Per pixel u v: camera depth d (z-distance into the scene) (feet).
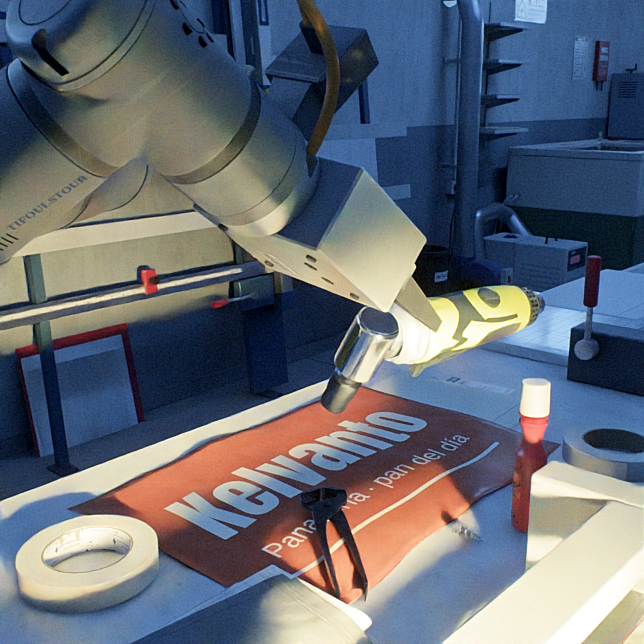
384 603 2.445
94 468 3.324
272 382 12.770
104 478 3.238
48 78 1.119
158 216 11.786
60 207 1.249
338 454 3.438
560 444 3.542
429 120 16.236
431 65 15.992
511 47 18.034
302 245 1.402
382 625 2.344
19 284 10.374
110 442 11.090
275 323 12.737
